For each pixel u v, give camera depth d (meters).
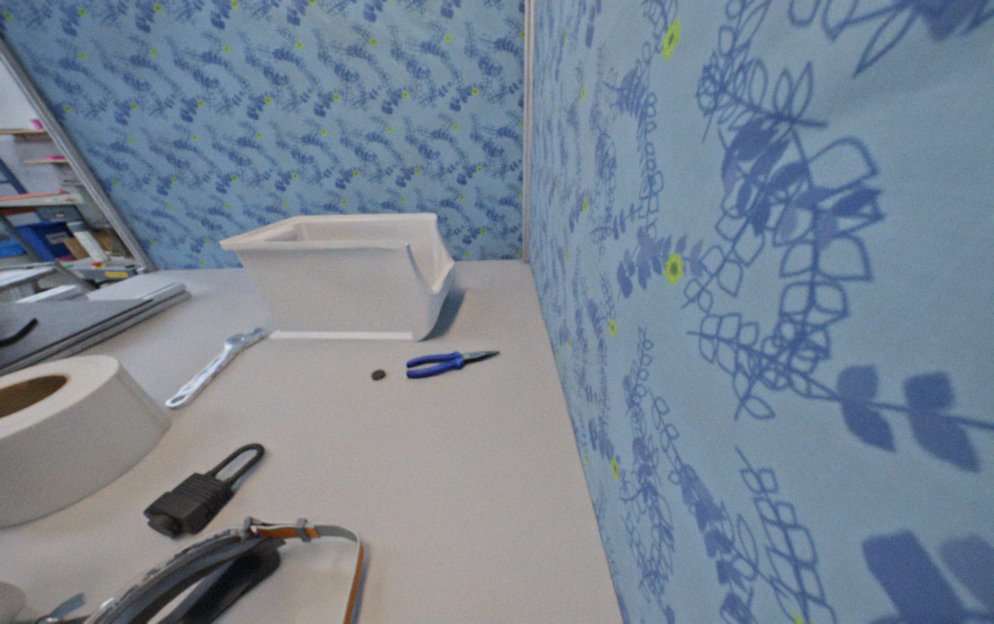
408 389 0.449
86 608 0.242
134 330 0.631
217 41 0.672
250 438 0.382
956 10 0.055
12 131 2.932
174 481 0.335
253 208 0.860
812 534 0.084
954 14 0.055
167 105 0.734
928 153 0.059
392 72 0.699
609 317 0.238
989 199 0.052
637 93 0.181
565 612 0.231
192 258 0.940
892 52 0.064
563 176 0.394
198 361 0.528
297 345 0.561
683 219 0.139
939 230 0.058
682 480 0.145
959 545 0.056
